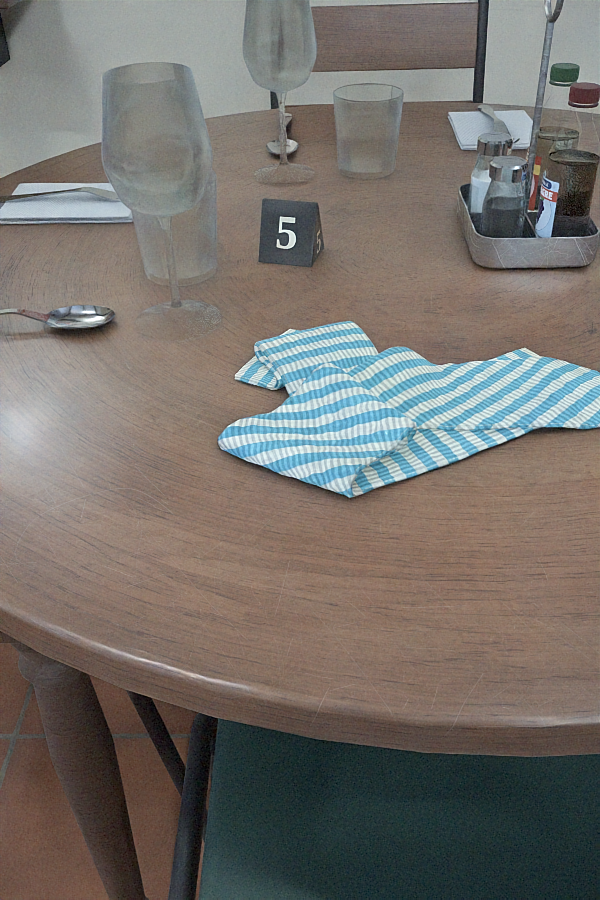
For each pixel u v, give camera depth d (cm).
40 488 54.5
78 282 79.0
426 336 69.3
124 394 63.3
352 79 163.3
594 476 54.2
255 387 63.6
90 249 85.1
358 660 42.8
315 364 63.4
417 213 90.9
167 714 129.0
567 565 47.8
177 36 159.1
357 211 91.8
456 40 138.8
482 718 39.9
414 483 54.0
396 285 77.0
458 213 87.6
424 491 53.4
